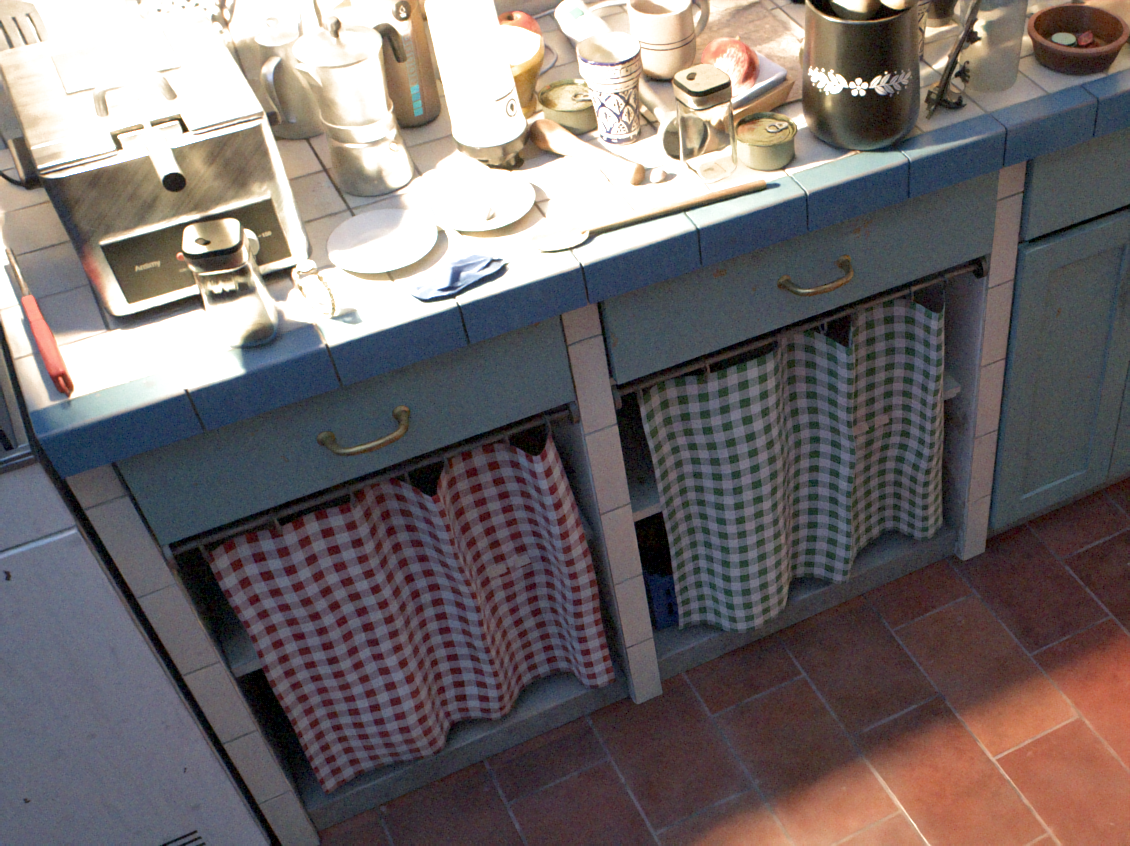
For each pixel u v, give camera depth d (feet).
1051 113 6.101
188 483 5.151
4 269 5.297
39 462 4.793
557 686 7.371
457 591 6.340
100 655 5.430
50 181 4.612
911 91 5.735
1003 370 7.236
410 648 6.422
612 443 6.158
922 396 7.063
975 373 7.191
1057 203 6.559
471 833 7.004
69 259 5.342
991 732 7.436
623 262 5.439
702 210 5.587
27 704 5.407
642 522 8.134
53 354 4.814
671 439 6.481
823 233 5.935
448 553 6.085
